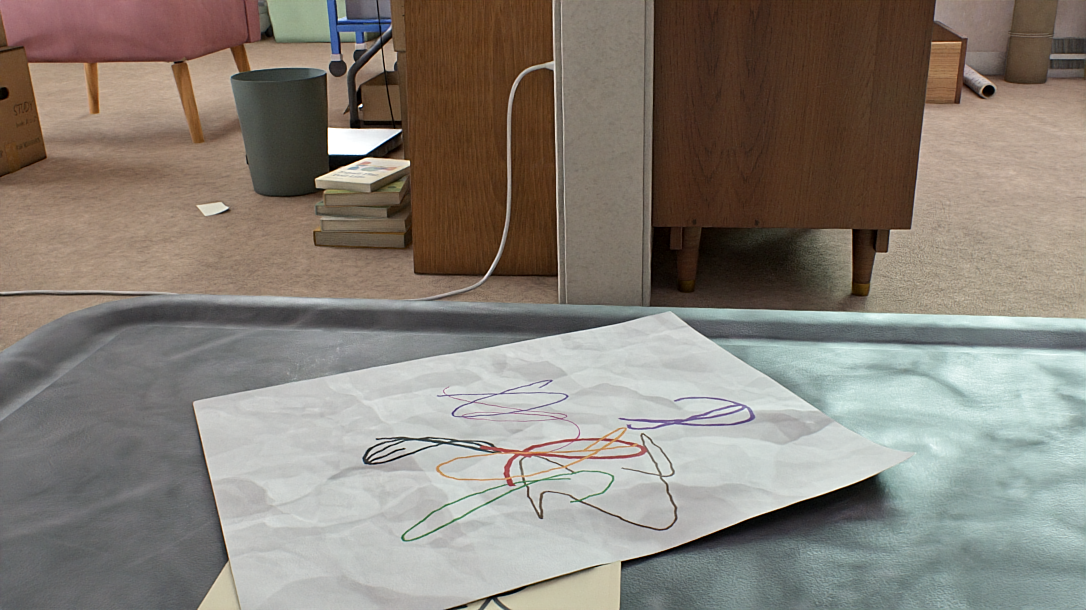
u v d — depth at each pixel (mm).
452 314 632
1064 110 3178
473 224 1826
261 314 645
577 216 1627
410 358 572
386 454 468
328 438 483
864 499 427
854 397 516
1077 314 1615
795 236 2026
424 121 1794
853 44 1523
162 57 2887
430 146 1803
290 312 644
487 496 432
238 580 380
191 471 460
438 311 637
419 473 451
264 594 372
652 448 468
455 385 535
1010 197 2260
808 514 417
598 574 379
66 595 377
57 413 517
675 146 1608
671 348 576
